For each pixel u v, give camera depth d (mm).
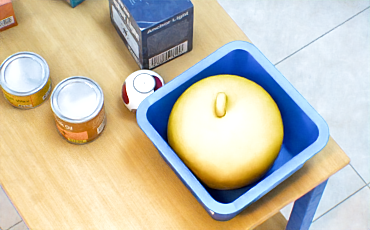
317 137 1672
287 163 1639
